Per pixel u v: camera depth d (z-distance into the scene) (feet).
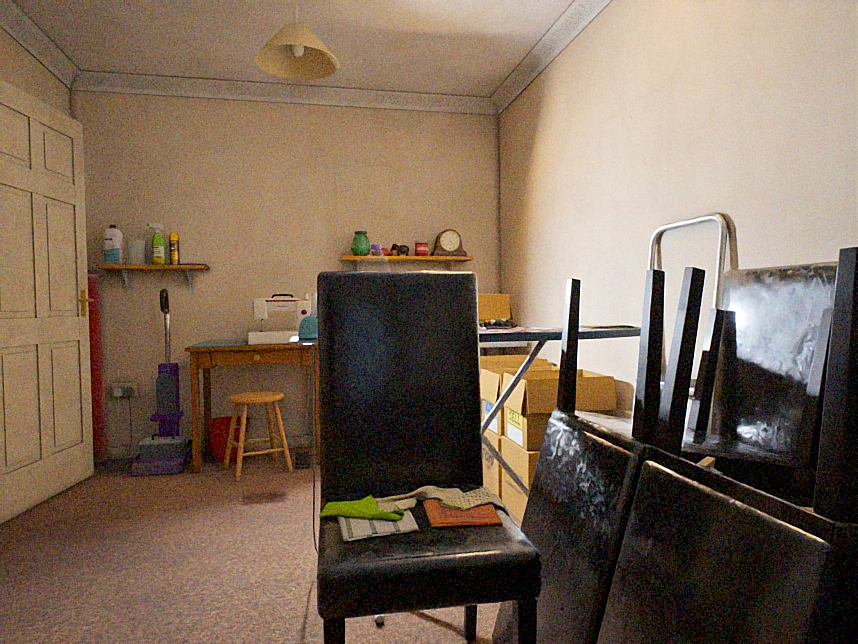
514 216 12.708
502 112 13.353
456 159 13.430
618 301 8.492
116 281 11.995
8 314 8.652
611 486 4.128
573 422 4.931
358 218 12.999
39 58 10.307
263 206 12.561
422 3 9.093
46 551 7.486
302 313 11.641
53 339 9.681
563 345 5.314
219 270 12.412
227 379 12.517
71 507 9.138
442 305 5.172
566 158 10.103
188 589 6.428
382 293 5.087
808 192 5.232
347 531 4.018
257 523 8.364
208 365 10.950
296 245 12.733
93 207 11.861
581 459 4.613
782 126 5.504
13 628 5.685
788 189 5.449
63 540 7.836
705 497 3.226
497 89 12.755
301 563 7.044
